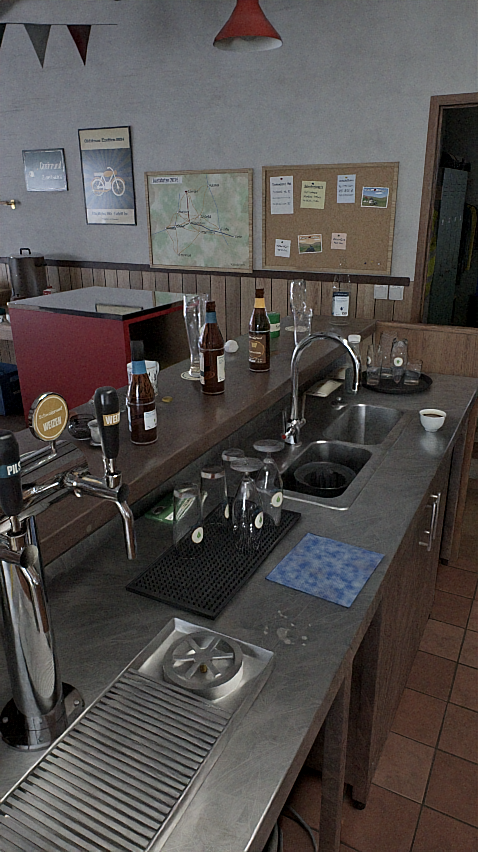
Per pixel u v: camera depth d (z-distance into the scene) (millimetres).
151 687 903
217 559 1254
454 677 2139
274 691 928
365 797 1649
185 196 3877
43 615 653
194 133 3722
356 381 1665
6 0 4032
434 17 2949
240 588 1168
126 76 3808
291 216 3596
